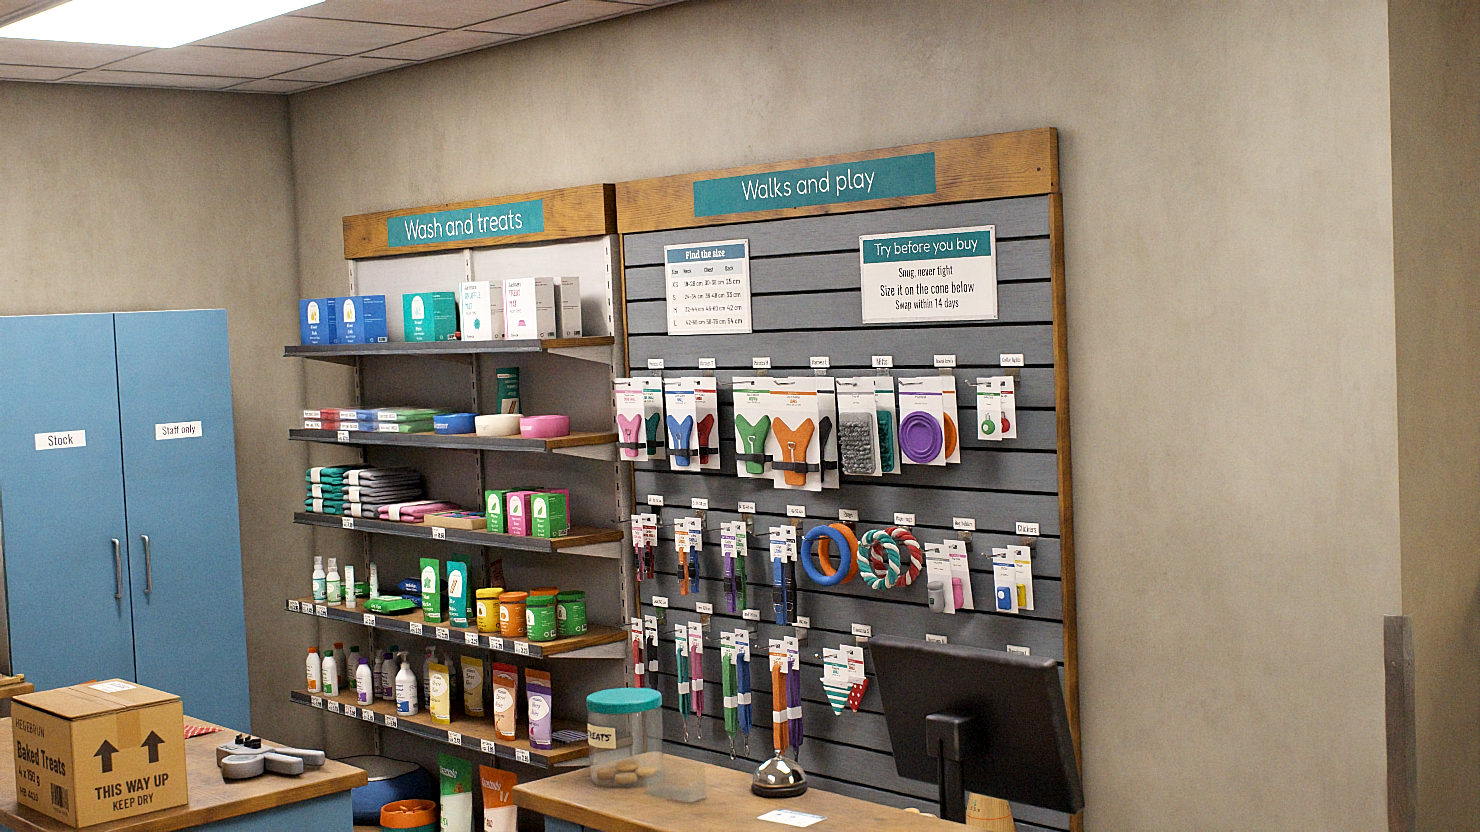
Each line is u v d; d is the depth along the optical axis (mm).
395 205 6364
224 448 6208
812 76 4811
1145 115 4051
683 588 5169
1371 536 3718
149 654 6038
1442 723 3799
